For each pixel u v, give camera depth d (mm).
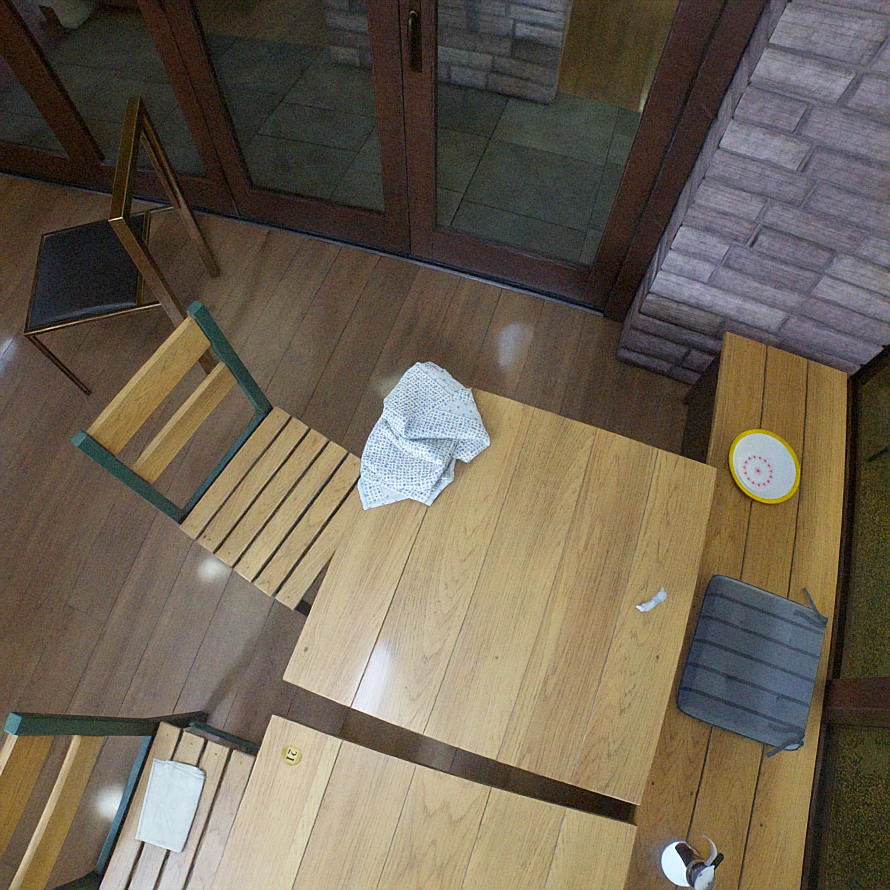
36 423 2096
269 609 1838
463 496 1203
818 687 1328
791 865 1174
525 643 1089
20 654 1761
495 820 964
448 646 1088
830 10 949
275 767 999
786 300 1604
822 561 1455
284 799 977
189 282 2347
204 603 1842
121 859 1168
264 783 987
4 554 1894
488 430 1260
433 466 1195
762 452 1572
